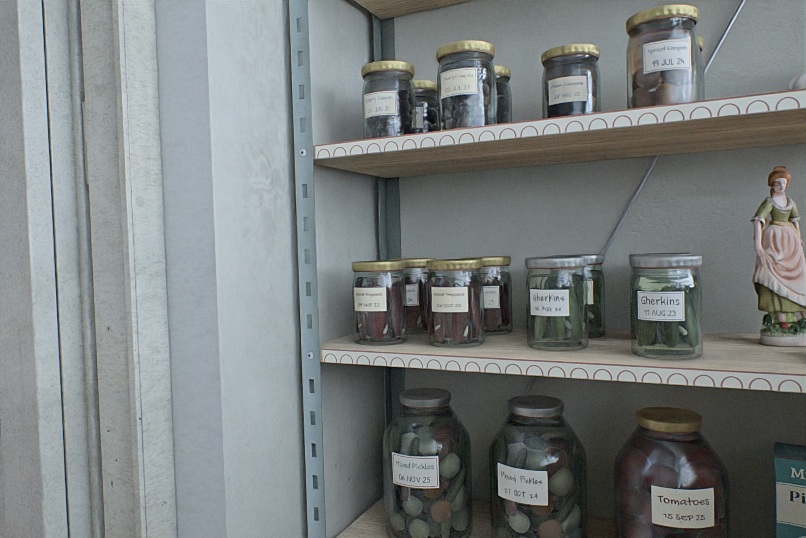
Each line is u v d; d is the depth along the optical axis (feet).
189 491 2.719
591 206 3.439
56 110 2.636
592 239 3.444
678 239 3.255
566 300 2.740
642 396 3.367
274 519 2.943
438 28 3.782
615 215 3.386
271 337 2.940
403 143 2.810
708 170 3.181
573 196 3.478
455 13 3.731
